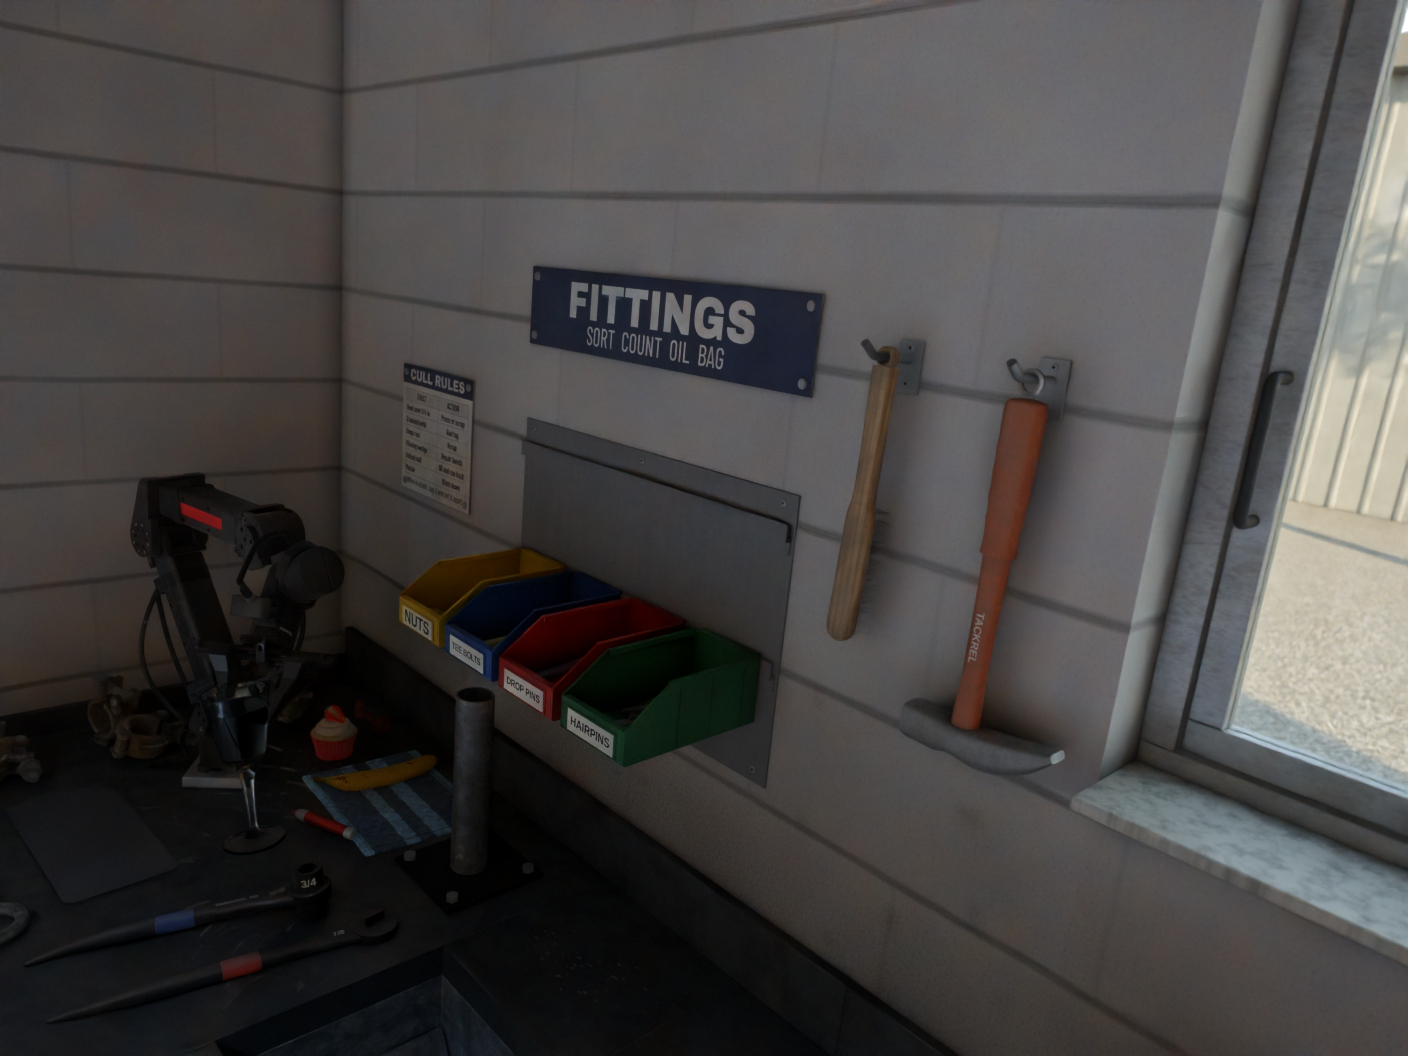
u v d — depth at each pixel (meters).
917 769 0.945
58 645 1.585
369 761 1.550
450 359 1.503
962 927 0.926
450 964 1.151
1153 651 0.826
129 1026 0.999
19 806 1.348
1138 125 0.738
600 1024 1.062
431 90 1.464
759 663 1.066
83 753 1.503
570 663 1.157
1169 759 0.834
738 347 1.055
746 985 1.135
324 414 1.785
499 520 1.448
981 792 0.896
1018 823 0.872
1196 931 0.767
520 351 1.363
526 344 1.351
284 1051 1.050
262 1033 1.027
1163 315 0.739
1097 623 0.800
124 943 1.114
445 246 1.480
